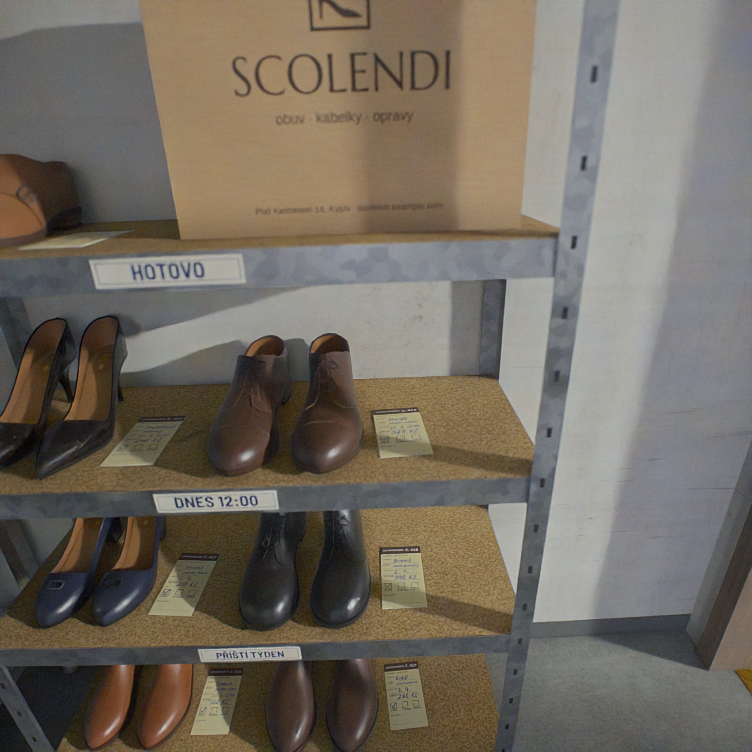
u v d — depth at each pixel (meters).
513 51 0.497
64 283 0.509
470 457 0.669
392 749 0.908
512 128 0.527
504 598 0.812
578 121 0.454
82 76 0.713
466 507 1.027
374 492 0.630
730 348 0.918
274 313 0.872
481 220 0.567
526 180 0.788
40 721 1.077
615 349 0.914
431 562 0.890
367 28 0.486
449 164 0.541
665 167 0.783
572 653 1.200
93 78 0.714
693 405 0.968
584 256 0.507
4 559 1.102
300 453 0.637
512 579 1.156
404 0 0.477
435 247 0.502
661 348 0.915
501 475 0.629
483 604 0.802
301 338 0.893
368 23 0.484
